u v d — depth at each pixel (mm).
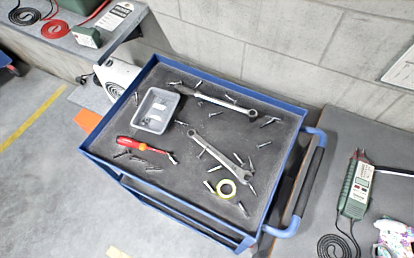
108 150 849
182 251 1513
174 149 845
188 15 914
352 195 770
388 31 662
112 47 880
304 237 746
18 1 963
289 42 814
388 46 691
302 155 1241
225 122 888
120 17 932
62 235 1571
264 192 775
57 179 1731
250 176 797
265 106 914
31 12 943
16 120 1946
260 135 862
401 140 877
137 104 921
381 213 772
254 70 987
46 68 2065
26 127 1917
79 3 891
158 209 1428
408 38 659
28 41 1778
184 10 904
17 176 1748
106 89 1237
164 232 1563
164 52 1160
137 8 954
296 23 751
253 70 989
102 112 1322
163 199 1101
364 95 852
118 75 1111
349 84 843
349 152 861
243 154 832
